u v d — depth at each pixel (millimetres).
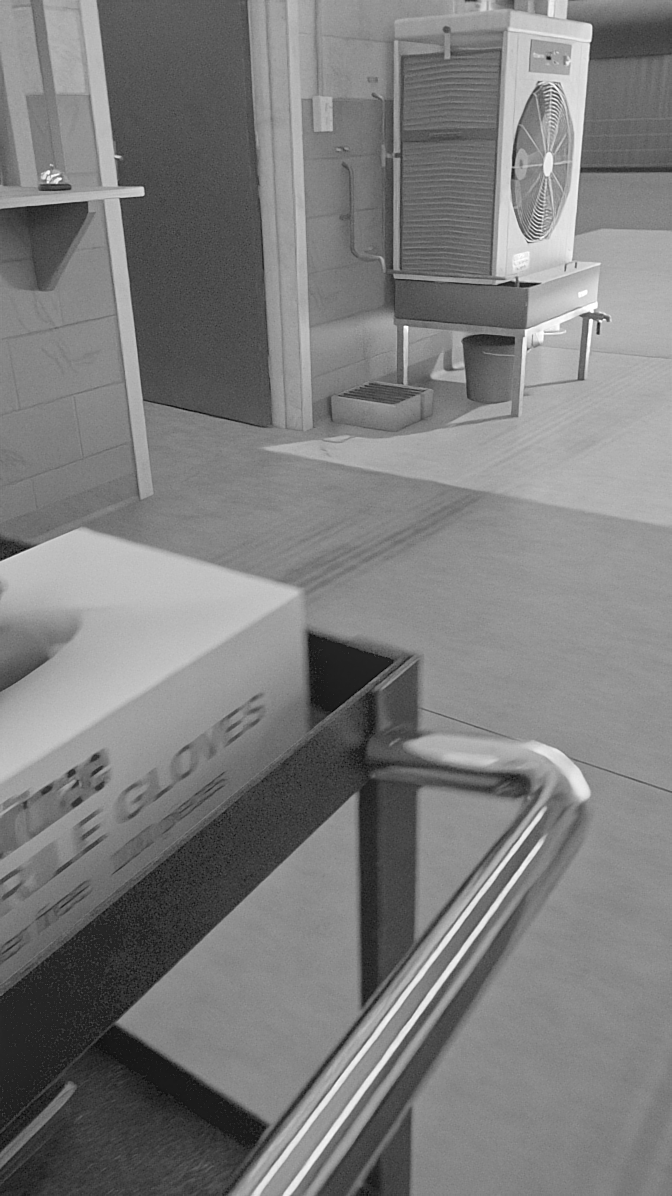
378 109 3774
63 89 2574
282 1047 1257
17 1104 247
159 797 318
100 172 2734
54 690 300
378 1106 206
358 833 436
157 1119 629
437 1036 224
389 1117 207
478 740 338
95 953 259
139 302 4142
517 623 2316
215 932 1442
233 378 3923
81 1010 259
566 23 3755
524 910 259
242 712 347
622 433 3720
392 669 368
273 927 1448
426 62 3625
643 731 1890
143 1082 654
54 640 358
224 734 340
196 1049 1258
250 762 359
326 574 2601
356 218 3823
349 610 2402
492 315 3848
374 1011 225
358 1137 200
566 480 3242
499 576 2561
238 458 3556
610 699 1999
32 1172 599
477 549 2730
